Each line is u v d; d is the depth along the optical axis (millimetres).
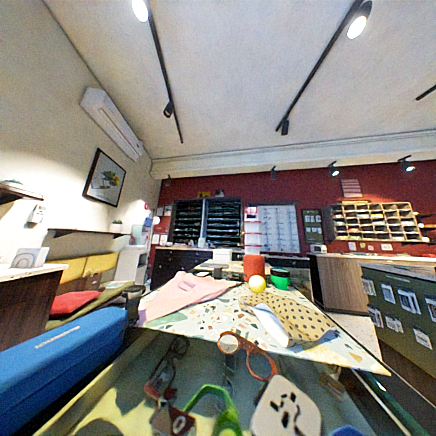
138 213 2340
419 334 741
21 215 880
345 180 2463
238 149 2338
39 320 728
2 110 774
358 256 1859
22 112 855
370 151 1943
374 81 1308
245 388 257
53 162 1039
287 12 933
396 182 2308
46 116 978
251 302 360
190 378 272
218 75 1301
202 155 2486
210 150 2388
